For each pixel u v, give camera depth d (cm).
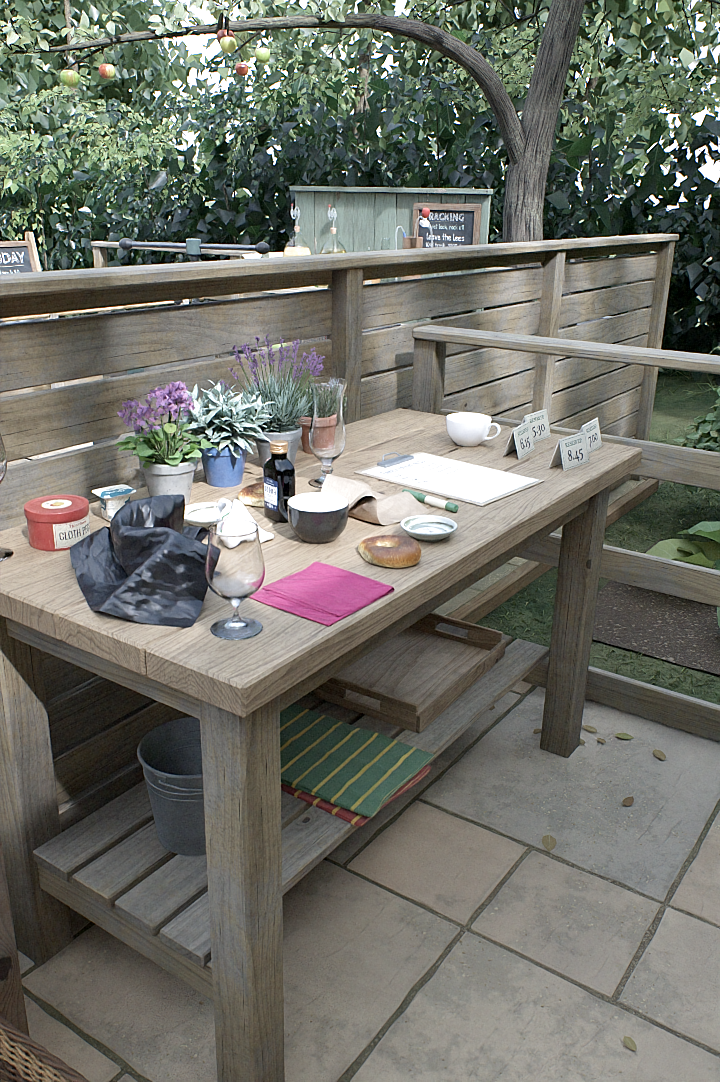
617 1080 150.3
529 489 183.2
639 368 447.9
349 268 228.8
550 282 334.8
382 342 258.9
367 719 203.9
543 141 489.3
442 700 205.5
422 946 176.3
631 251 404.4
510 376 335.3
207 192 814.2
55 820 165.2
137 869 157.4
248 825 123.7
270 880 131.2
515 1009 162.9
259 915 130.9
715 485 225.6
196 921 146.4
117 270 173.1
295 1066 151.6
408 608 137.3
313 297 229.2
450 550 150.7
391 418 239.4
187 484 167.9
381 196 502.2
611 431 434.2
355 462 199.2
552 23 472.0
